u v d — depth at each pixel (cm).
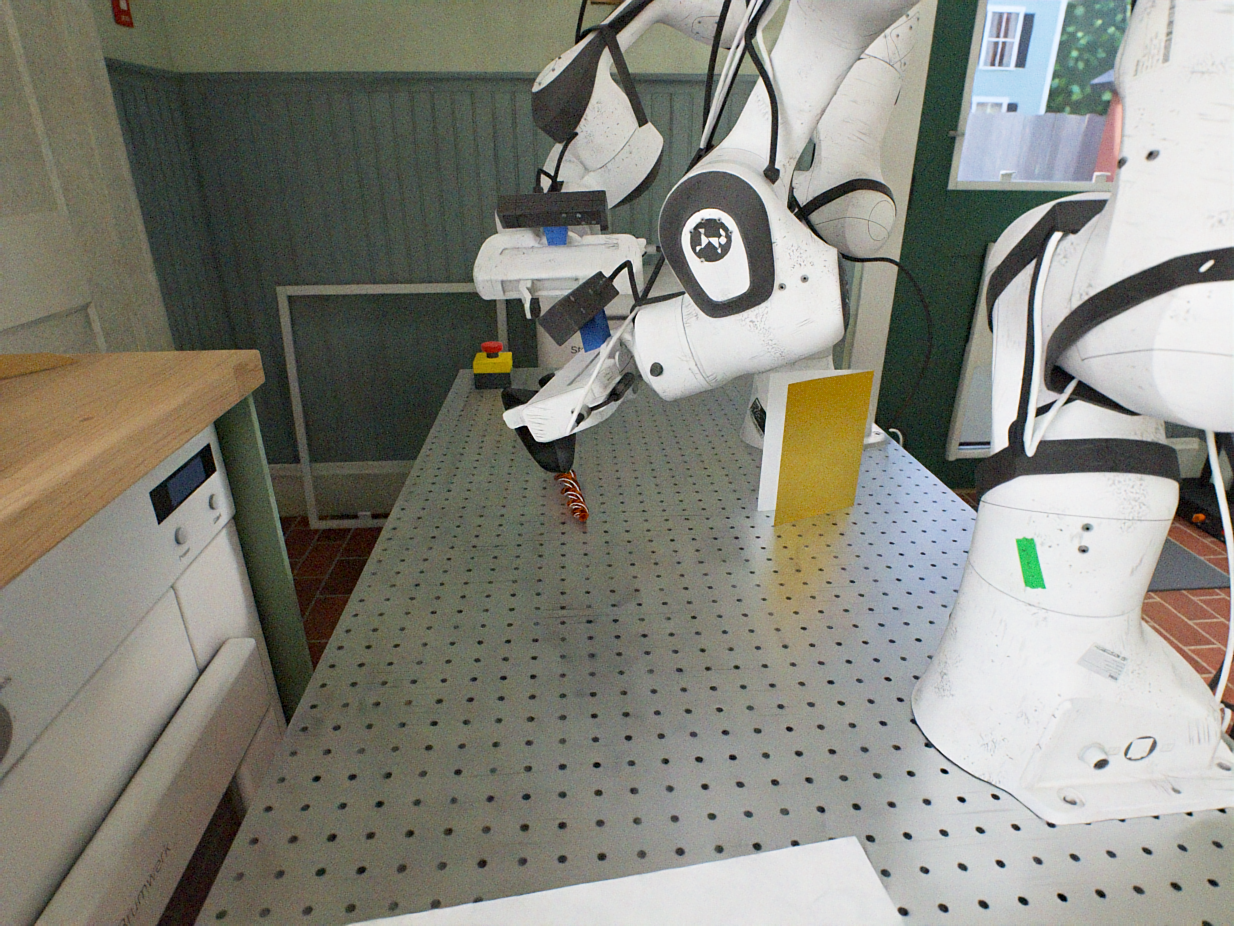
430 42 193.0
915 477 97.9
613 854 44.9
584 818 47.4
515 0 190.5
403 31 191.4
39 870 46.1
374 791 49.3
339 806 48.4
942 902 41.9
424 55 194.1
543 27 193.7
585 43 81.4
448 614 68.5
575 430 60.3
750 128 60.4
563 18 193.1
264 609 82.2
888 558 78.2
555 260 83.1
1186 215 32.5
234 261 211.7
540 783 50.1
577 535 82.8
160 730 60.9
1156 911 41.1
